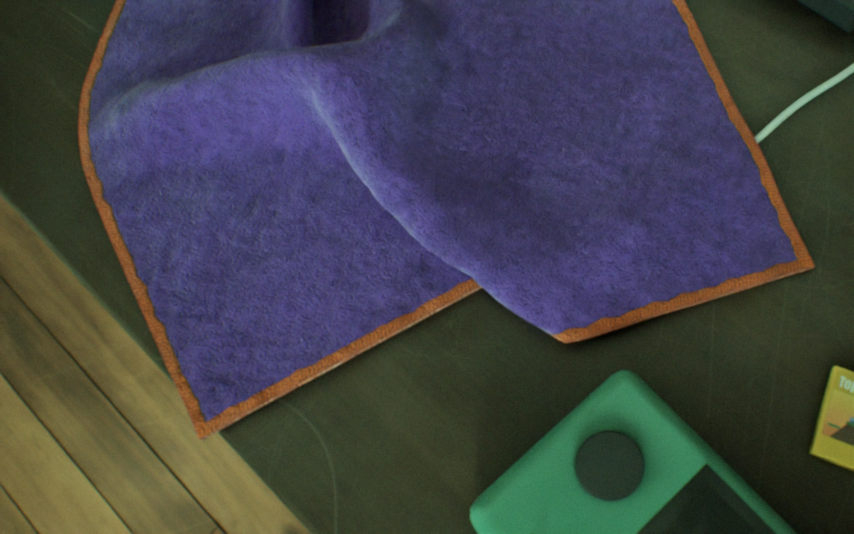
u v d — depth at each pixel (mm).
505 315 301
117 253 311
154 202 320
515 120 335
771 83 344
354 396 288
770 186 318
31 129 341
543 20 358
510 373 291
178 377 289
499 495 256
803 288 303
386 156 307
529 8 361
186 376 289
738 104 340
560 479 257
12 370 1048
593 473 255
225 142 328
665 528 250
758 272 304
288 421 285
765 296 302
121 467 991
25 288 1098
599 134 332
